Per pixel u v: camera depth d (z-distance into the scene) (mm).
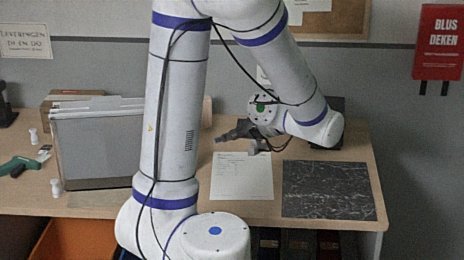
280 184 2064
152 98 1327
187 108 1327
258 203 1972
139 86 2471
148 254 1424
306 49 2335
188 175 1400
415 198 2639
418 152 2523
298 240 2258
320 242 2245
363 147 2268
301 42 2322
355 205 1955
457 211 2656
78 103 1981
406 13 2234
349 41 2305
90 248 2624
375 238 1951
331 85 2402
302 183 2063
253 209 1944
